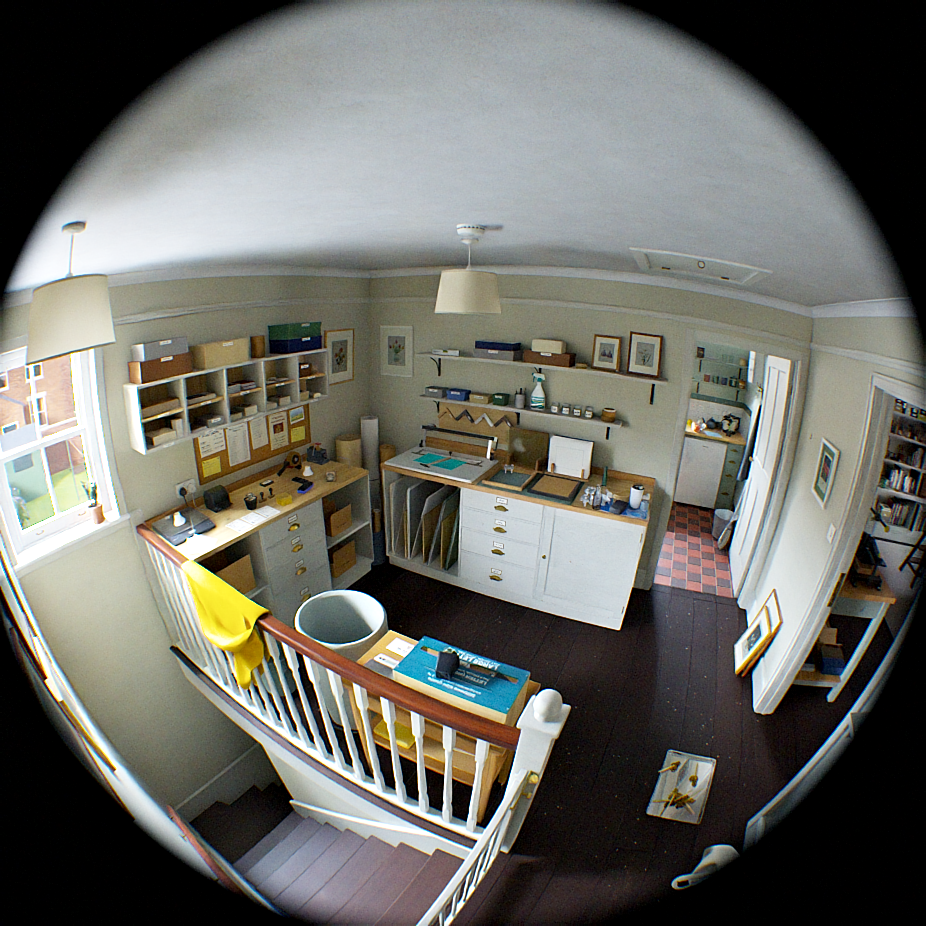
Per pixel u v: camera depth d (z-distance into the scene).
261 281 2.659
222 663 1.964
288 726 1.824
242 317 2.597
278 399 2.839
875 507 3.701
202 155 0.583
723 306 2.459
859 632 2.212
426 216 1.439
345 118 0.558
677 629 2.771
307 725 1.984
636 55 0.303
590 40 0.295
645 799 1.495
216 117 0.443
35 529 1.504
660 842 1.218
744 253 1.264
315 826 2.177
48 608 1.470
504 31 0.302
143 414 1.897
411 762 1.826
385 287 3.647
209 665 2.118
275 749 1.966
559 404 3.247
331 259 2.632
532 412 3.186
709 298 2.492
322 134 0.617
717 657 2.420
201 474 2.520
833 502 1.650
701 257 1.555
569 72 0.386
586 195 1.014
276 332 2.788
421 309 3.551
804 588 1.810
